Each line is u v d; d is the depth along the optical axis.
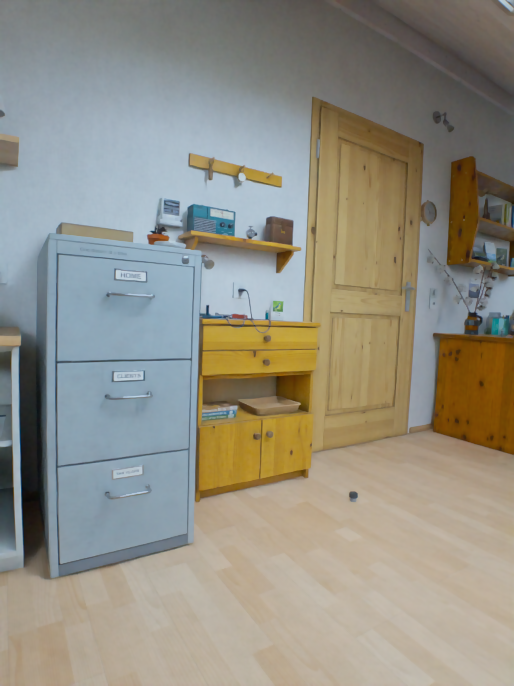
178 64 1.863
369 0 2.423
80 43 1.633
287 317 2.311
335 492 1.909
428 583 1.241
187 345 1.344
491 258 3.206
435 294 2.978
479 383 2.723
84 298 1.163
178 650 0.951
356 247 2.519
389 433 2.817
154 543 1.337
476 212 2.857
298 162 2.271
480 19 1.830
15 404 1.147
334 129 2.354
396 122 2.671
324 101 2.319
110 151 1.738
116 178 1.762
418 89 2.769
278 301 2.194
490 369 2.658
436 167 2.929
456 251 2.995
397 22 2.566
